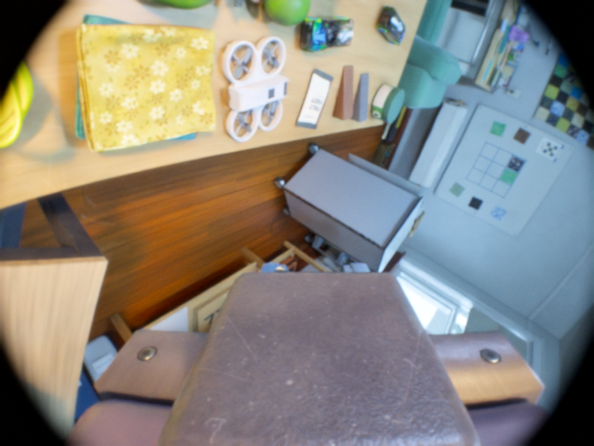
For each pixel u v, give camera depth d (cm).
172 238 144.0
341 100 60.2
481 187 278.3
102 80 22.8
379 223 162.1
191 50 28.2
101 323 132.2
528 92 226.2
